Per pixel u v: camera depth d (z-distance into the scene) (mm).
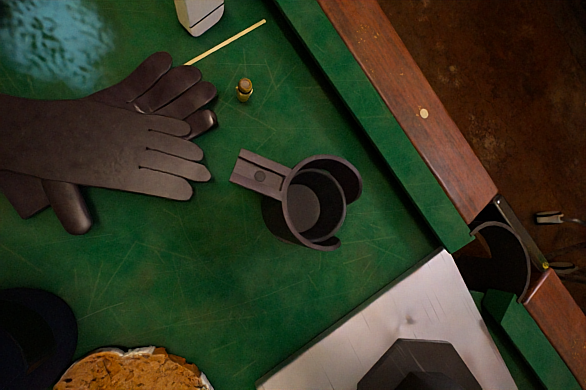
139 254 304
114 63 314
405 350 361
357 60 361
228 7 358
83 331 283
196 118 317
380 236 393
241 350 326
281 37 376
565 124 1686
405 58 382
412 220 411
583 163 1700
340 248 373
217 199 333
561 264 1482
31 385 214
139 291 301
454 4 1517
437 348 375
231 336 324
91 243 292
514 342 394
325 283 363
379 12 376
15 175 271
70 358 274
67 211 268
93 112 282
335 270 369
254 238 342
